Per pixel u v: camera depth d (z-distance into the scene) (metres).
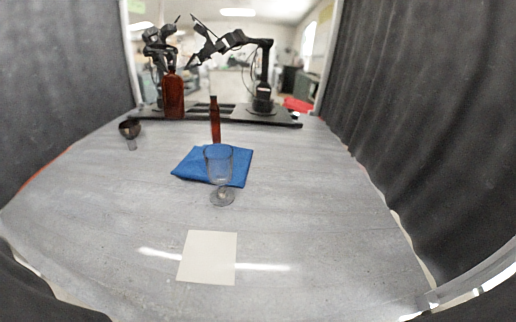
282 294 0.258
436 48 0.241
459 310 0.088
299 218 0.410
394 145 0.447
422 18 0.257
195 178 0.479
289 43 6.269
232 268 0.294
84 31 0.492
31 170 0.377
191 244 0.324
